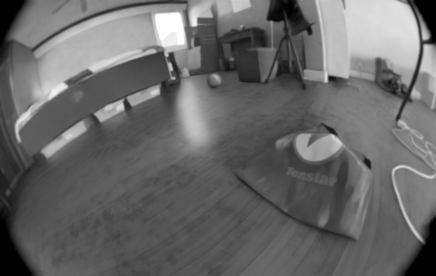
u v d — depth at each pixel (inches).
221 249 5.65
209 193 9.42
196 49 101.29
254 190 8.91
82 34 55.15
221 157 12.83
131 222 7.44
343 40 22.05
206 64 106.15
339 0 14.23
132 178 11.95
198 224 7.29
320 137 7.48
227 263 4.85
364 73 37.45
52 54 39.05
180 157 13.95
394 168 4.57
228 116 20.90
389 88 20.13
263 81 41.39
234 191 9.20
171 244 6.10
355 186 4.62
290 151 10.14
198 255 5.43
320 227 4.86
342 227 3.93
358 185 4.54
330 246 3.79
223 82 50.84
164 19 102.29
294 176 8.59
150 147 16.97
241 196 8.70
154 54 45.79
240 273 4.22
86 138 29.51
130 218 7.76
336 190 5.38
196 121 21.52
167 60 51.83
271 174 9.63
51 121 23.27
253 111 20.93
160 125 23.28
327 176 6.20
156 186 10.70
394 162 5.07
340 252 3.14
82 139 30.09
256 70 39.35
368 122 11.53
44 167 18.36
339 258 2.87
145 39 100.61
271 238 5.64
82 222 6.50
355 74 42.41
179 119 23.87
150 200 9.36
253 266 4.44
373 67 31.34
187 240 6.34
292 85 32.50
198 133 17.87
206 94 37.17
